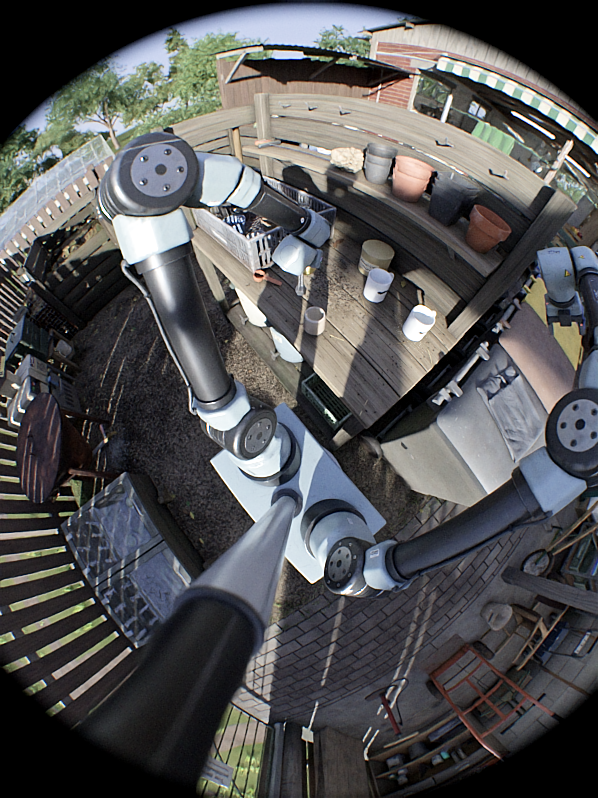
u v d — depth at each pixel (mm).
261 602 101
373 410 681
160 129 354
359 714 834
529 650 867
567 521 1304
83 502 1294
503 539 1315
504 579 1179
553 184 2787
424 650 1062
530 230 294
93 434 1463
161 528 1126
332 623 1171
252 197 258
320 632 1149
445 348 749
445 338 761
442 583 1242
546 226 250
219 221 693
